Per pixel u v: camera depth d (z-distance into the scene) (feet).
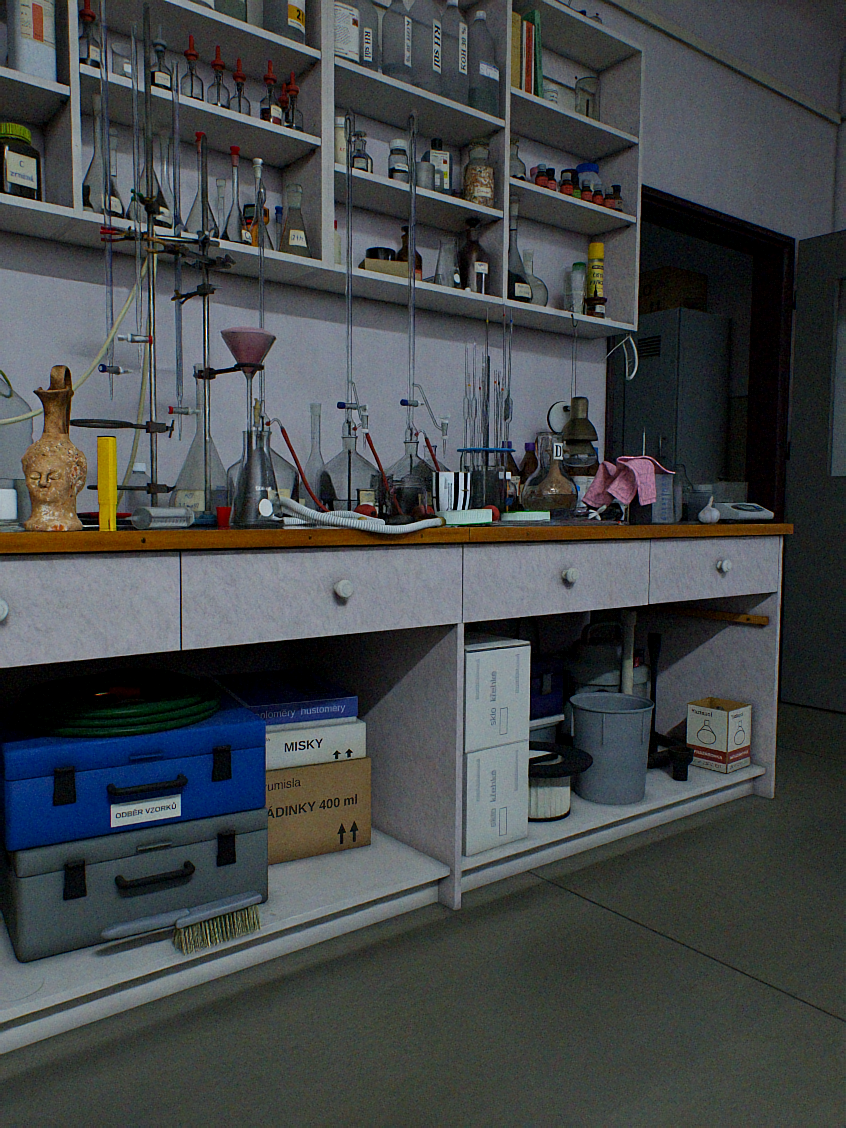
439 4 8.525
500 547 6.216
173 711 5.276
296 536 5.128
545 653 10.044
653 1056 4.573
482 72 8.173
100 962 4.878
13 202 5.789
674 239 15.482
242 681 7.000
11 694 6.569
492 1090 4.295
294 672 7.391
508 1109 4.163
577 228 9.780
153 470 5.655
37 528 4.380
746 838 7.578
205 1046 4.621
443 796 6.218
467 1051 4.595
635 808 7.428
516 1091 4.289
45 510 4.414
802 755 10.138
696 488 8.131
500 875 6.680
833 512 12.177
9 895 5.100
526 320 9.177
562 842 7.087
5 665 4.265
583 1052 4.598
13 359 6.444
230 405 7.502
